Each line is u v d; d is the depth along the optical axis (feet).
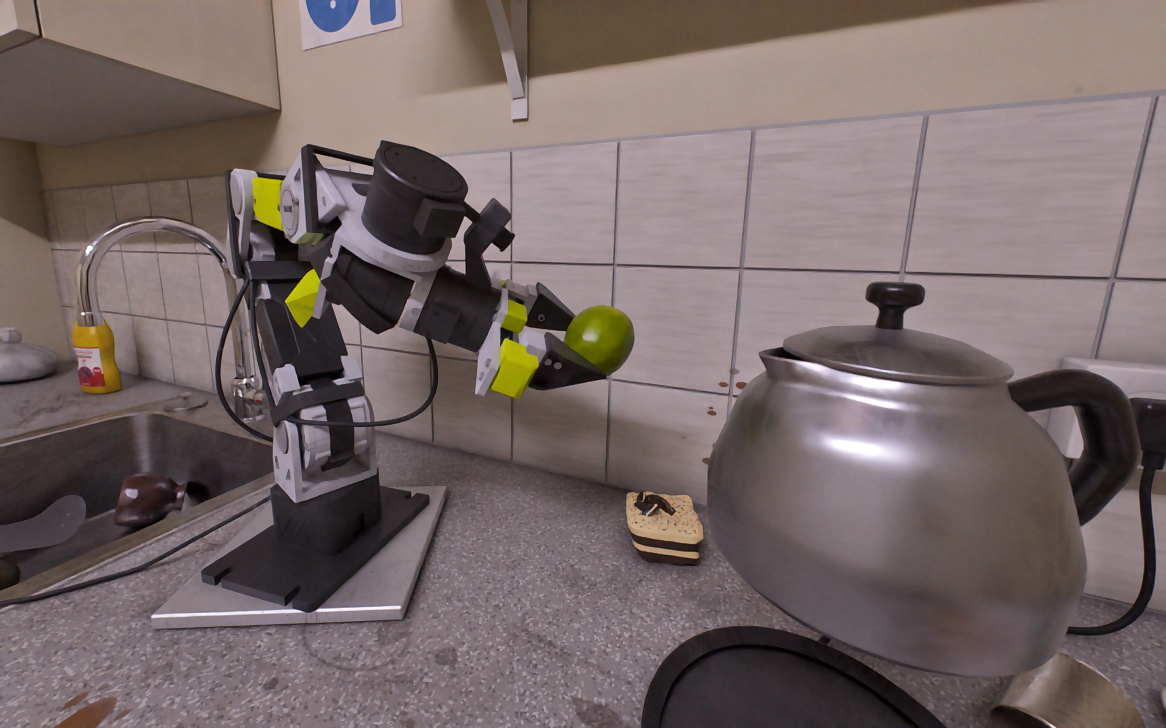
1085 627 1.249
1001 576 0.494
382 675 1.101
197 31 2.123
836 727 0.941
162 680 1.078
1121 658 1.186
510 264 2.049
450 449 2.367
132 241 3.318
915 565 0.510
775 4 1.505
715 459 0.762
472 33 1.971
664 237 1.747
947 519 0.507
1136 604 1.206
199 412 2.810
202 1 2.131
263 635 1.208
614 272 1.864
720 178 1.633
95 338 3.072
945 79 1.360
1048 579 0.499
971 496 0.506
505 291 1.117
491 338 1.007
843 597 0.547
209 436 2.605
